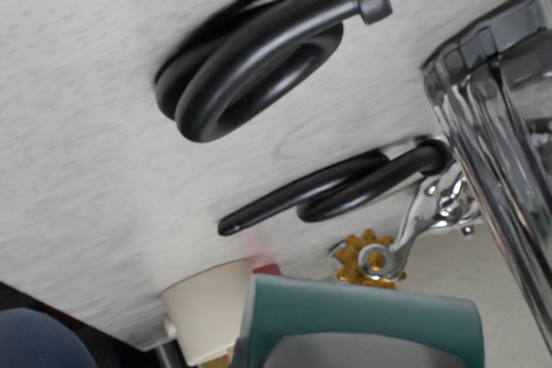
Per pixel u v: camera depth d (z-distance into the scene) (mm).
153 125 287
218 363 648
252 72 229
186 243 454
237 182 386
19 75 221
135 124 280
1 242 337
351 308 90
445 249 770
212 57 230
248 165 369
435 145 441
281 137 351
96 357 5240
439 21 300
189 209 397
